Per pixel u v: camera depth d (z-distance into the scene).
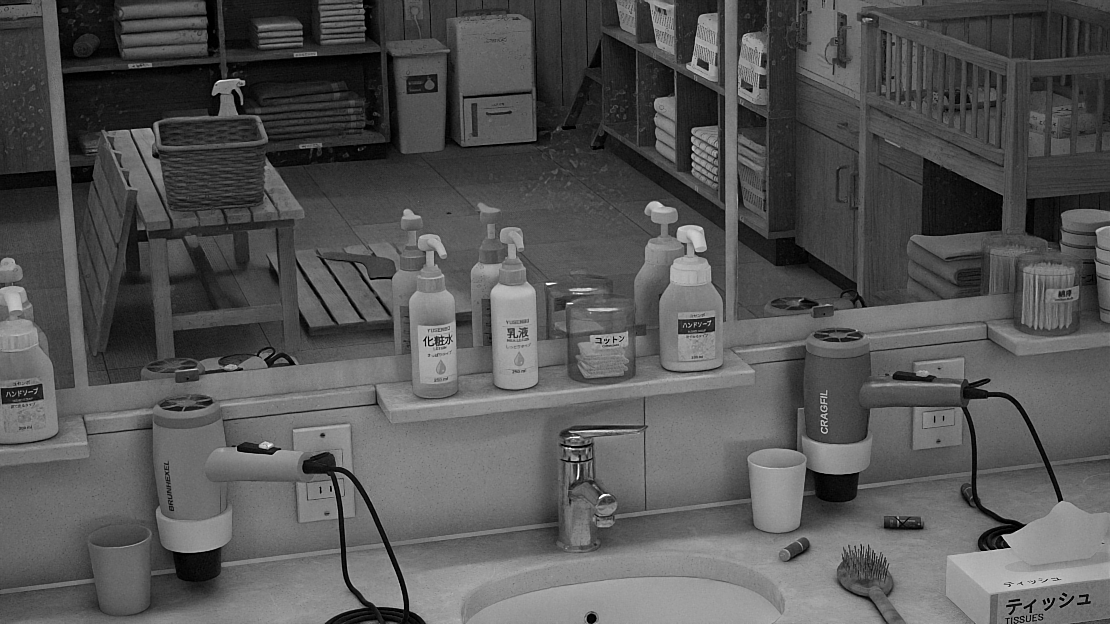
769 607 2.704
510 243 2.700
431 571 2.732
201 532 2.635
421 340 2.693
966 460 3.002
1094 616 2.549
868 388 2.812
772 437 2.917
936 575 2.685
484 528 2.844
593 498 2.662
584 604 2.774
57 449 2.586
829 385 2.810
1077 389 3.018
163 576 2.737
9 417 2.577
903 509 2.893
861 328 2.935
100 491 2.699
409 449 2.789
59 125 2.595
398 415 2.685
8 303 2.528
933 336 2.940
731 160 2.825
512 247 2.709
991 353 2.969
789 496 2.809
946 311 2.961
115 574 2.605
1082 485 2.960
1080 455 3.047
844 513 2.884
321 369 2.756
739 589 2.750
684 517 2.883
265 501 2.758
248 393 2.740
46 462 2.672
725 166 2.825
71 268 2.642
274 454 2.576
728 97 2.802
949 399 2.761
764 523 2.826
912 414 2.960
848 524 2.847
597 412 2.843
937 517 2.863
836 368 2.804
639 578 2.782
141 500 2.716
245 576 2.731
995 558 2.602
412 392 2.740
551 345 2.827
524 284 2.717
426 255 2.687
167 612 2.633
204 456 2.615
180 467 2.611
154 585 2.711
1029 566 2.575
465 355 2.801
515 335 2.716
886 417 2.953
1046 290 2.883
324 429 2.746
